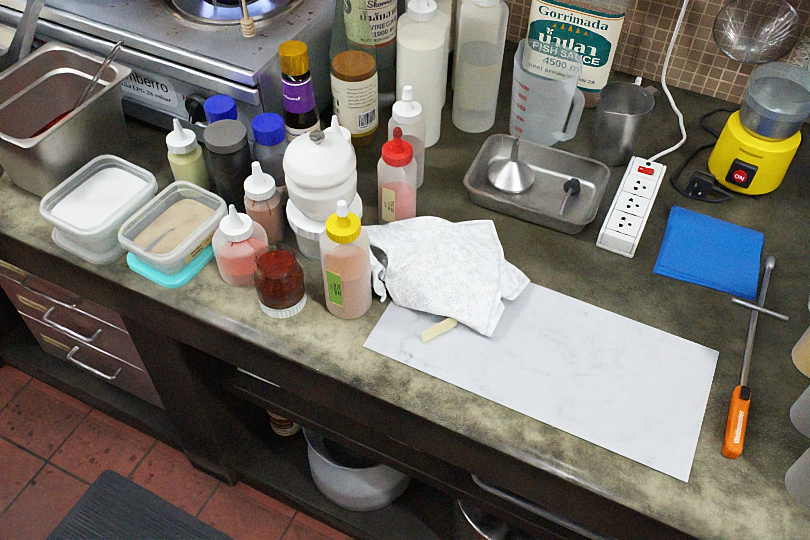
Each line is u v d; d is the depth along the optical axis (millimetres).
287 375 1048
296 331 1037
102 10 1191
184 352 1271
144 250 1033
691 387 984
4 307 1824
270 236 1129
